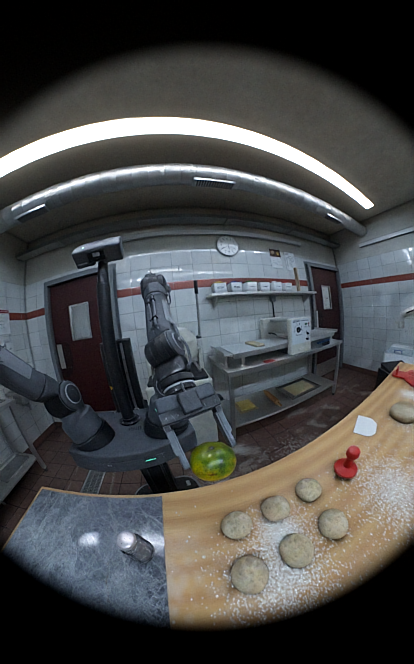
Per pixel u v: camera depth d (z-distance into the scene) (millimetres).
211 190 1404
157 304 410
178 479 833
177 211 1703
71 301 1520
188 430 478
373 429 303
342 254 2156
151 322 354
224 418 264
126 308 1709
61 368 1549
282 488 259
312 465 296
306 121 394
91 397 1671
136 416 561
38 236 1234
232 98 333
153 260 1718
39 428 1225
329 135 439
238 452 1295
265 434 1479
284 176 1071
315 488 208
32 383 255
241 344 1810
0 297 908
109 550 112
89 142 477
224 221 1725
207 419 1353
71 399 358
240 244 1924
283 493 243
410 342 1153
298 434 1327
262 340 1879
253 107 383
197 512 232
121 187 889
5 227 614
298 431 1372
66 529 123
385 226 1143
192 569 99
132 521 194
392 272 1289
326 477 239
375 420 334
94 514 187
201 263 1841
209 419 1357
